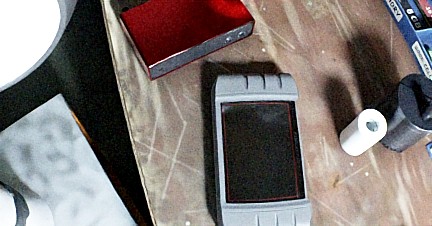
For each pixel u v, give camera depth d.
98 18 1.509
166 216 0.527
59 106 0.754
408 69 0.629
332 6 0.665
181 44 0.567
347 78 0.615
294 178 0.516
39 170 0.706
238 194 0.506
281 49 0.627
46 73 1.415
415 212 0.541
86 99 1.386
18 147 0.720
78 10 1.521
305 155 0.567
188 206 0.534
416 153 0.575
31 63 0.174
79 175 0.708
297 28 0.643
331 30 0.646
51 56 1.442
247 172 0.517
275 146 0.531
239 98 0.553
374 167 0.564
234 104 0.550
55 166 0.711
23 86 1.393
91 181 0.706
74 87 1.400
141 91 0.590
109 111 1.374
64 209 0.684
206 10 0.590
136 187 1.285
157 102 0.585
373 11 0.669
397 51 0.641
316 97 0.600
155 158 0.555
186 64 0.605
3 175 0.697
